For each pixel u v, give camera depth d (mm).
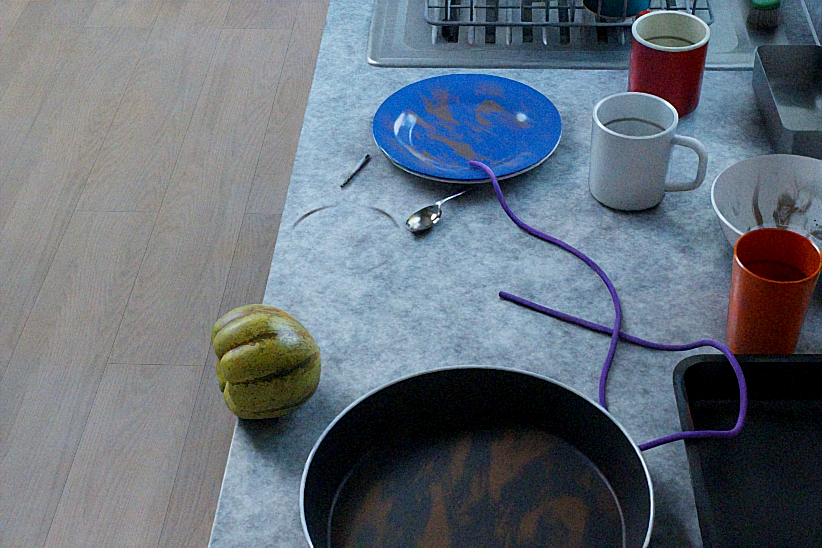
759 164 1222
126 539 2102
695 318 1140
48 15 3479
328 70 1482
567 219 1255
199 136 3007
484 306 1159
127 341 2469
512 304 1161
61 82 3209
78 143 2998
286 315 1039
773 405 1051
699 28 1367
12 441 2276
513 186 1299
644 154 1209
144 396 2354
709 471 1001
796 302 1040
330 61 1497
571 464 1006
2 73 3250
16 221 2772
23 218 2780
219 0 3519
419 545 949
